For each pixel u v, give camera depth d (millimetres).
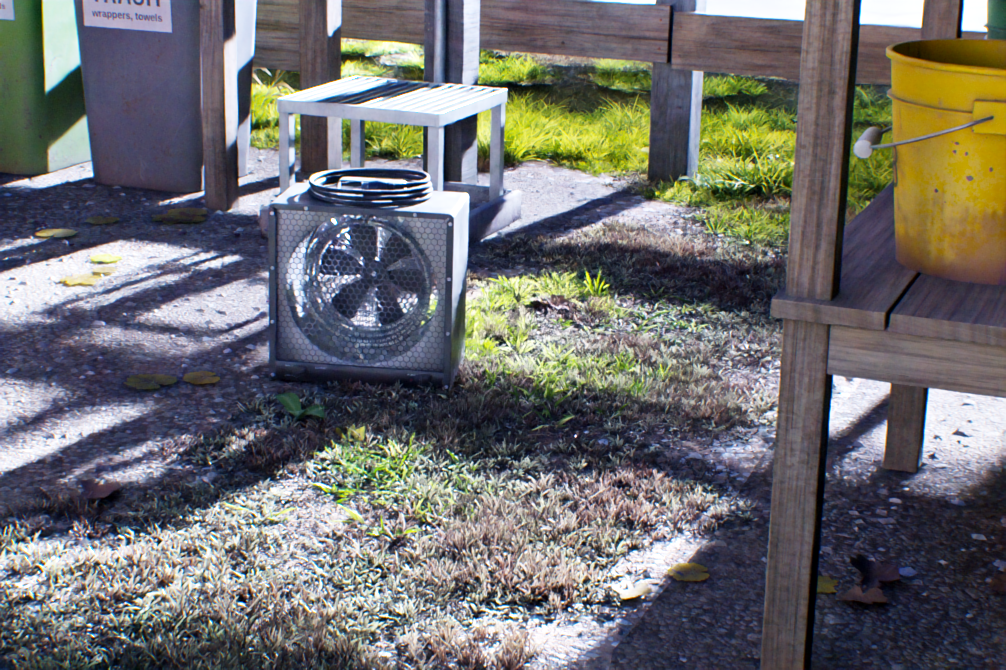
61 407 2846
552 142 5010
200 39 4250
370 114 3803
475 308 3416
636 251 3861
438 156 3772
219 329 3272
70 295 3466
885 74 4274
